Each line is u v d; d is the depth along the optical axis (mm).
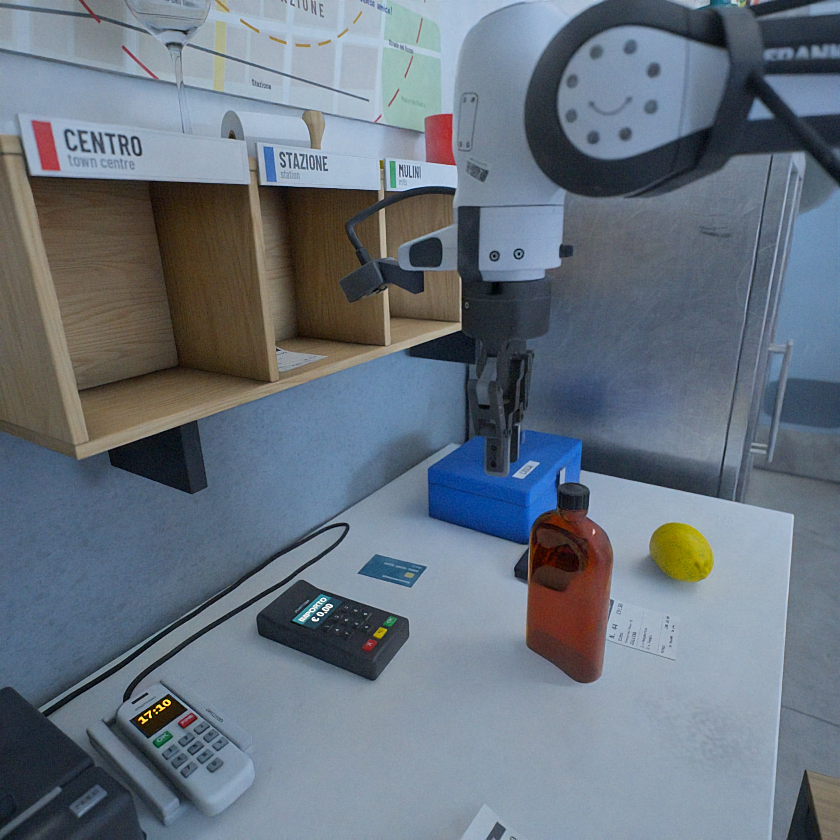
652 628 687
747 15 279
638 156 307
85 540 623
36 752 426
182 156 458
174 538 718
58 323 405
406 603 746
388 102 910
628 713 572
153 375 626
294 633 658
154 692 569
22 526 567
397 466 1125
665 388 1069
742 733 546
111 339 592
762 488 2982
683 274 997
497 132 403
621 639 670
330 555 859
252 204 528
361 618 674
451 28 1045
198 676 635
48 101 528
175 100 630
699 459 1073
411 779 511
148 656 667
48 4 505
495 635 684
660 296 1028
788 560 814
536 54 389
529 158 410
